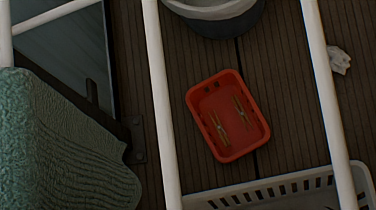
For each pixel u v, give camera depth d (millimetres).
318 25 410
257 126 1386
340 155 386
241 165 1373
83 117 544
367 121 1354
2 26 447
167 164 402
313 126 1370
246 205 1331
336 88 1382
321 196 1327
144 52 1477
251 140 1381
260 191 1220
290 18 1440
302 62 1409
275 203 1339
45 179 438
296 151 1362
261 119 1328
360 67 1385
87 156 538
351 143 1347
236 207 1333
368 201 1155
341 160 385
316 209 1322
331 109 394
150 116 1435
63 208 477
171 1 1209
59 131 488
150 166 1406
